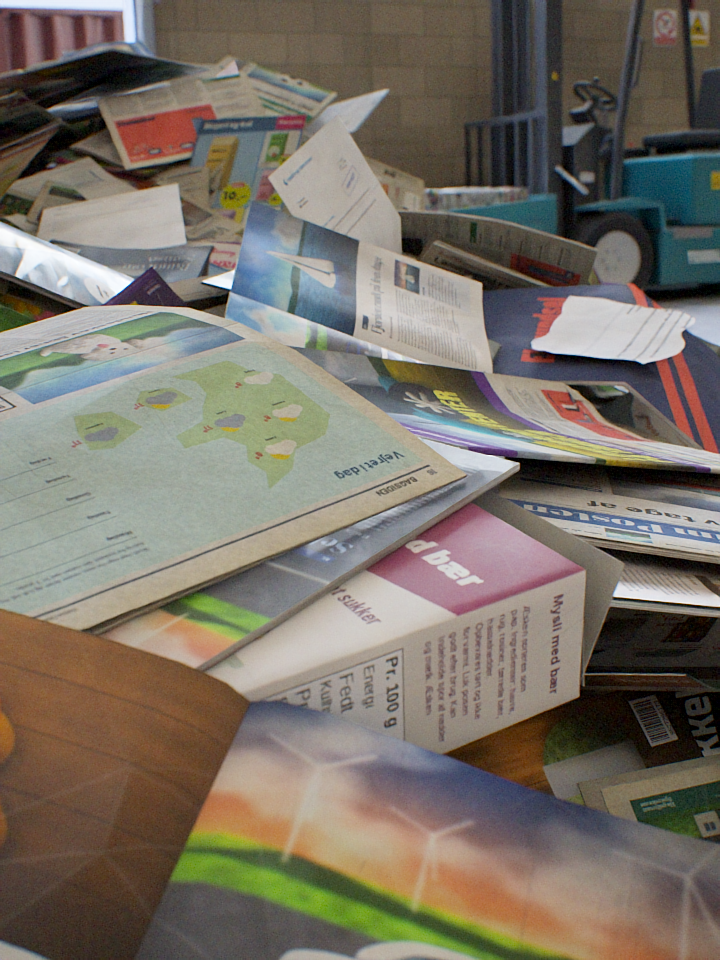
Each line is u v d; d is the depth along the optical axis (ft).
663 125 29.440
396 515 1.932
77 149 6.866
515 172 25.075
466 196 22.459
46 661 1.462
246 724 1.467
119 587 1.674
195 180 6.557
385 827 1.368
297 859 1.309
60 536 1.751
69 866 1.249
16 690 1.420
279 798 1.368
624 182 26.747
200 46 24.616
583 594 1.795
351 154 4.767
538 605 1.751
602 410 4.986
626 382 3.891
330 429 2.093
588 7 28.013
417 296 4.197
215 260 5.435
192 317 2.493
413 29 26.391
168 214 5.615
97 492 1.856
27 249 3.883
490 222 5.100
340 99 26.023
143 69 7.037
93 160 6.883
